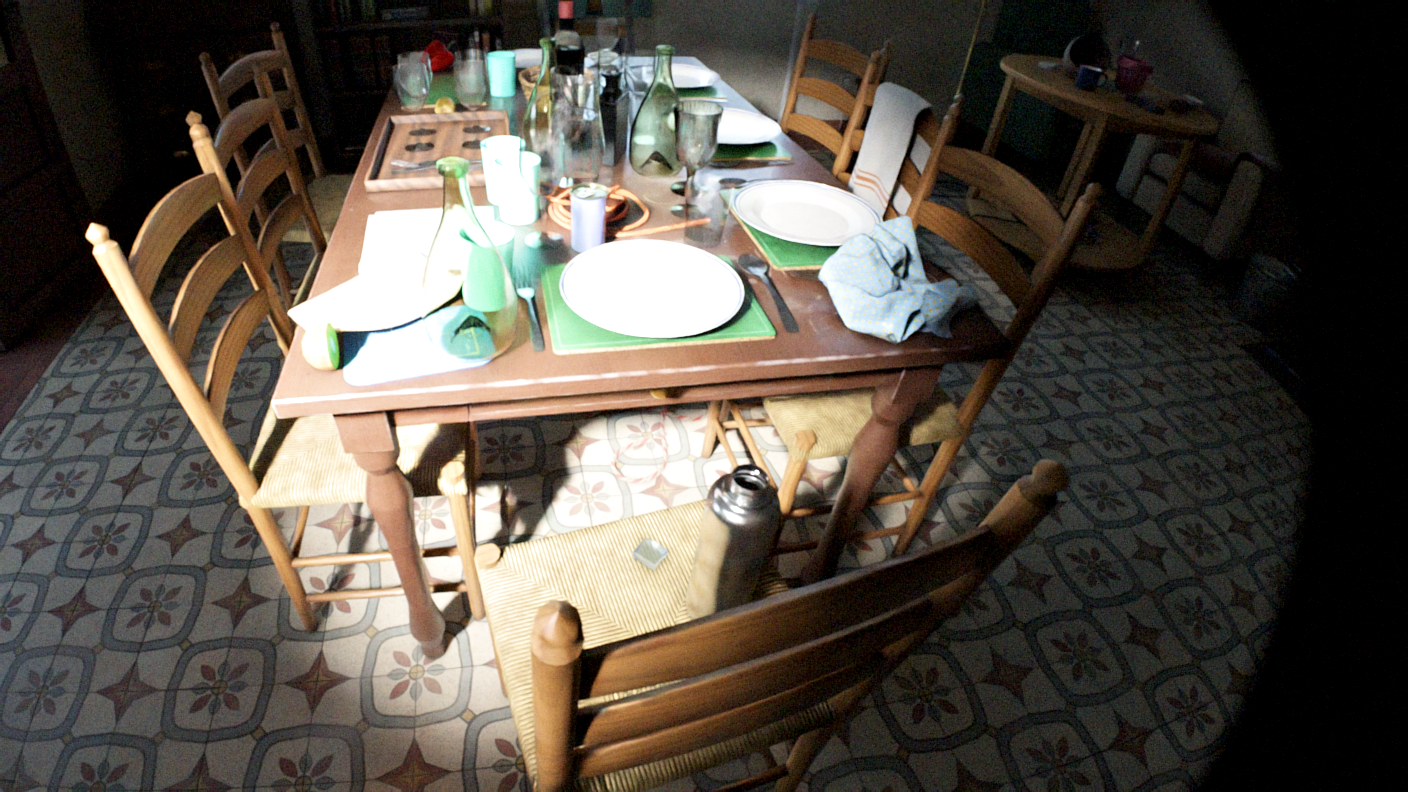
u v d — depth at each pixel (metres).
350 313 0.838
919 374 0.916
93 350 2.032
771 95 3.624
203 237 2.660
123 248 2.595
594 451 1.712
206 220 2.790
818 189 1.131
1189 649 1.236
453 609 1.346
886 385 0.954
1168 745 1.075
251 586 1.372
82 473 1.608
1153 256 2.727
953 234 1.202
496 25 3.174
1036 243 2.474
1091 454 1.720
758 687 0.515
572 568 0.920
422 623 1.158
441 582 1.397
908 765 1.099
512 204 1.029
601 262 0.916
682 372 0.766
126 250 2.580
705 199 1.146
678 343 0.797
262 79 1.351
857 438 1.052
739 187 1.181
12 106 1.933
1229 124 2.535
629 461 1.686
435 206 1.107
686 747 0.598
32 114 2.043
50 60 2.334
